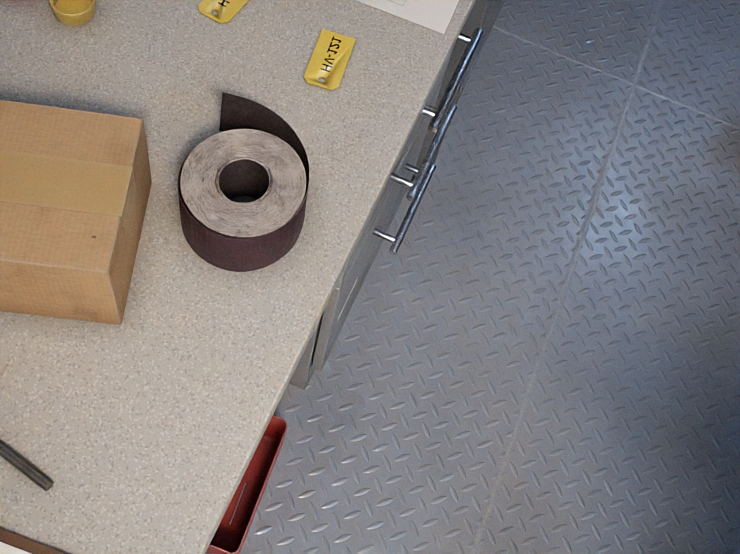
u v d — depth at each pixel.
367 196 0.891
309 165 0.899
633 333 1.723
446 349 1.654
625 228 1.832
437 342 1.658
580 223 1.823
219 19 0.967
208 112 0.911
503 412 1.612
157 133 0.892
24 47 0.917
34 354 0.772
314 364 1.453
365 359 1.623
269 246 0.808
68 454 0.737
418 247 1.745
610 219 1.837
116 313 0.772
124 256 0.767
